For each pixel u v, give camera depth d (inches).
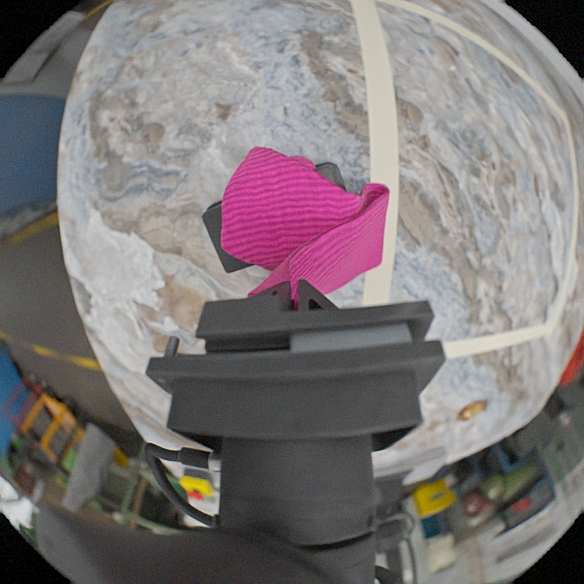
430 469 17.74
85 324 11.58
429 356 2.58
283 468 2.17
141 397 14.06
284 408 2.59
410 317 3.05
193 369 2.90
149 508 42.42
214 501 36.03
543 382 16.68
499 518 34.82
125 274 10.34
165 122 7.51
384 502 14.64
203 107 7.40
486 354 13.10
